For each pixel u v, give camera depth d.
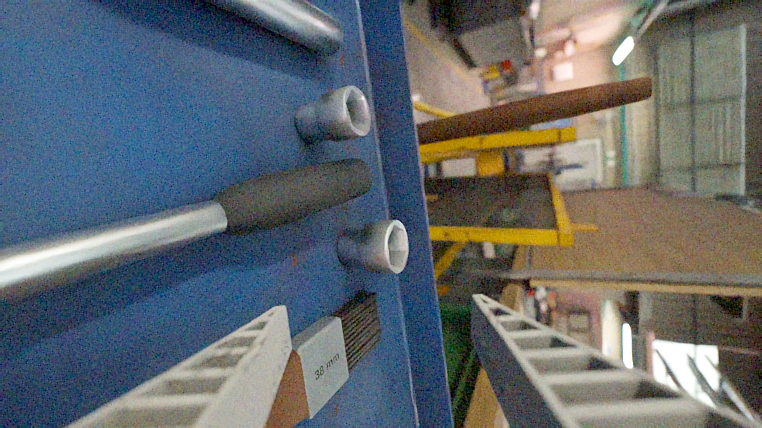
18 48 0.081
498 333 0.085
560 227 0.477
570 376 0.067
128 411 0.066
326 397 0.160
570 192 2.195
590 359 0.074
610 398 0.066
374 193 0.244
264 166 0.150
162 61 0.112
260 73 0.152
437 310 0.255
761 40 5.716
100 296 0.093
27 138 0.082
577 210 1.589
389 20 0.230
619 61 6.095
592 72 6.748
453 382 0.595
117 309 0.096
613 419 0.057
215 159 0.128
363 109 0.172
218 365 0.084
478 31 3.293
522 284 0.852
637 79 0.239
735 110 6.061
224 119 0.133
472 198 0.924
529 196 0.873
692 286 0.665
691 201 1.429
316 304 0.177
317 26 0.163
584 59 6.772
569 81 6.967
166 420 0.067
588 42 6.253
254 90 0.148
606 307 7.430
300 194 0.136
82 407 0.088
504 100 7.423
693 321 6.811
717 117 6.145
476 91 5.158
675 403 0.058
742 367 6.669
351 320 0.188
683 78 6.309
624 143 6.628
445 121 0.315
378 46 0.238
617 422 0.057
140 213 0.103
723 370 6.826
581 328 5.378
